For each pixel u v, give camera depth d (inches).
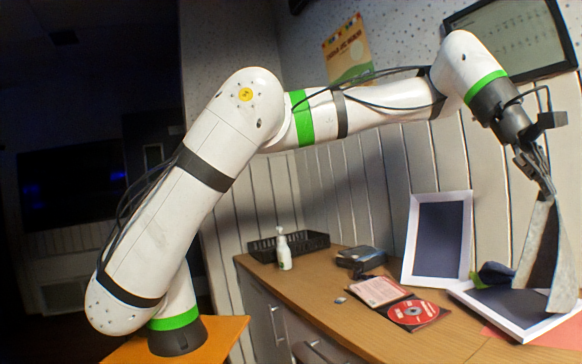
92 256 97.58
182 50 55.43
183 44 55.53
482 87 16.67
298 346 32.10
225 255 57.69
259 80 14.55
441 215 29.44
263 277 40.09
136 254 14.41
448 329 18.80
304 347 30.43
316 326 26.77
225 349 22.06
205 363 19.97
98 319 14.25
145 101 117.60
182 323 22.10
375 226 43.82
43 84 95.71
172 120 112.66
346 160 48.74
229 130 14.61
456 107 22.19
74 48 81.73
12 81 83.46
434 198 30.68
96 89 107.49
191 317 23.01
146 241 14.55
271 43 64.74
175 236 15.19
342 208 51.49
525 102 20.90
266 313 42.14
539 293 17.88
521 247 22.94
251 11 62.79
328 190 54.89
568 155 17.85
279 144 21.45
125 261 14.32
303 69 56.72
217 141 14.59
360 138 44.30
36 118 94.59
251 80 14.54
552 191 14.51
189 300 23.22
